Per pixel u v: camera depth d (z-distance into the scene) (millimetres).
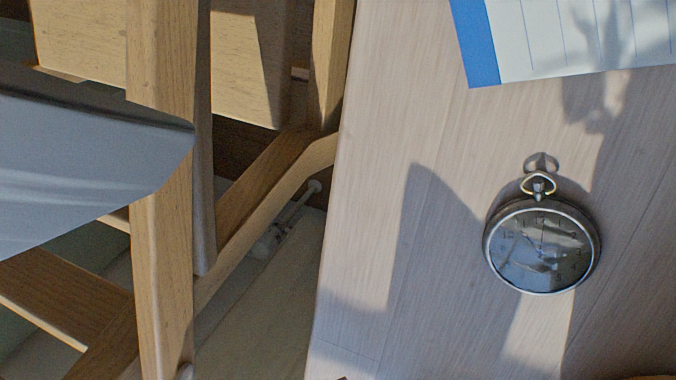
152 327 259
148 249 237
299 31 1044
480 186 221
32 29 553
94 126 59
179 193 244
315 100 461
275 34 419
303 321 840
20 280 331
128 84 205
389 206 243
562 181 205
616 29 162
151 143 67
